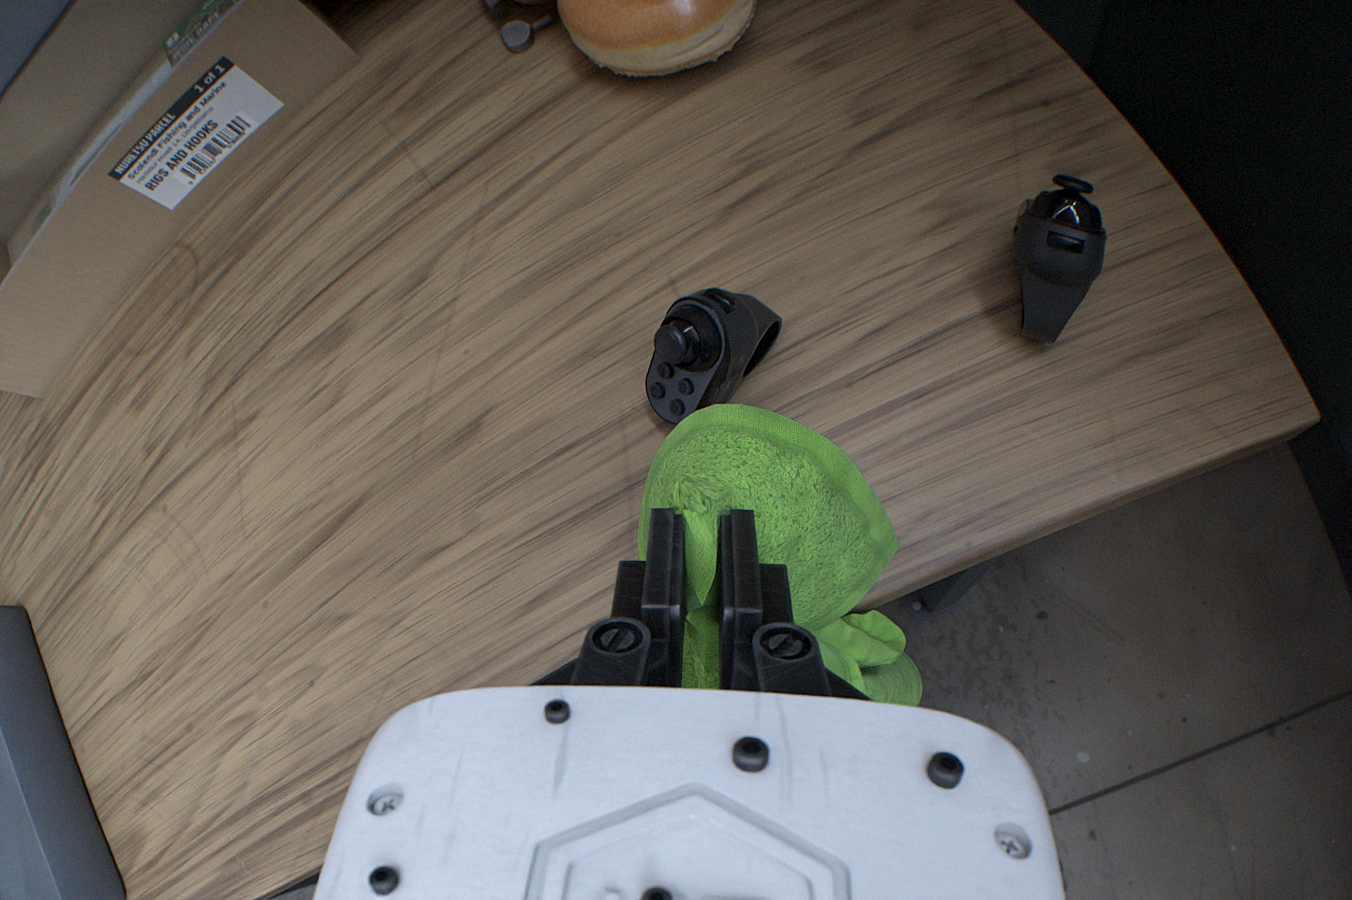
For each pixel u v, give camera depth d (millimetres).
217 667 407
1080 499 201
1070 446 196
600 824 90
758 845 83
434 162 270
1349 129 209
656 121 221
